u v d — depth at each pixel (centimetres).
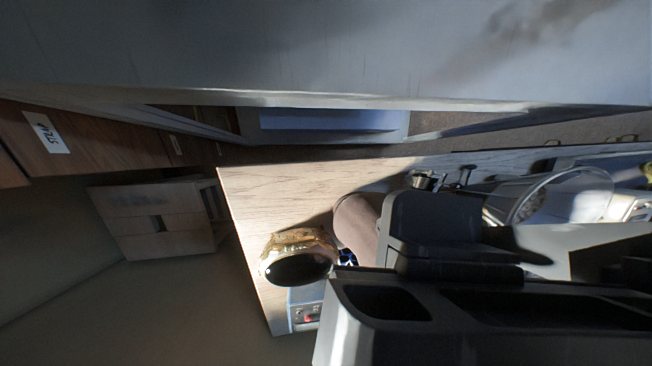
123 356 27.4
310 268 15.8
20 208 38.0
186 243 53.1
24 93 14.4
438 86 17.4
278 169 19.0
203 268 49.0
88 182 50.3
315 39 14.4
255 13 13.2
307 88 15.5
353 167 20.4
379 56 15.6
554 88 19.7
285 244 17.1
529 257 8.0
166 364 26.0
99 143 24.8
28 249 38.3
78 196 47.8
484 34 16.4
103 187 43.9
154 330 31.4
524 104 21.0
